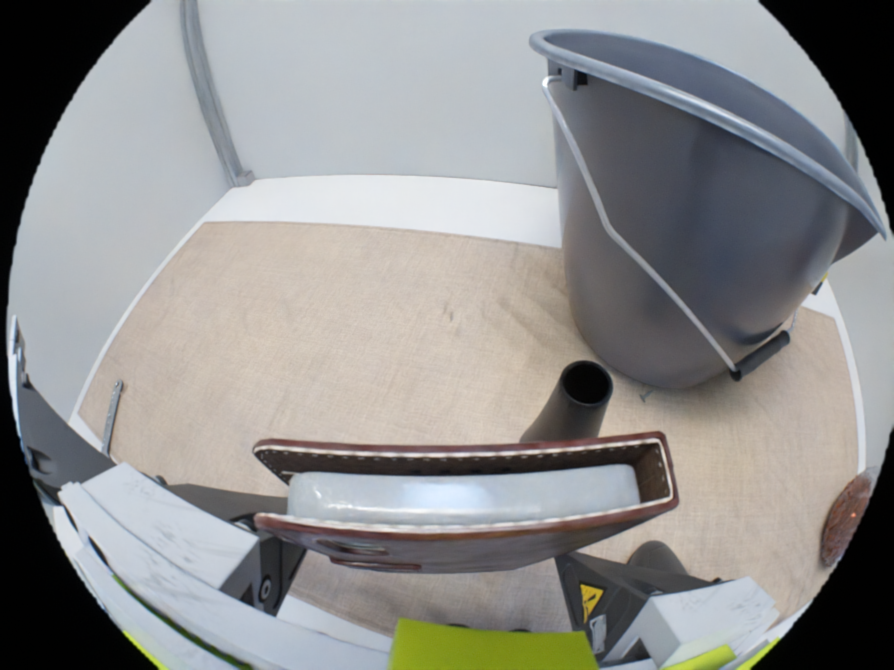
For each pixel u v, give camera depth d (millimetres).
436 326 401
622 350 301
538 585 237
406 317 412
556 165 267
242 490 297
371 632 219
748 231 145
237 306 449
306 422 340
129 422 343
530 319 397
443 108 497
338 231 524
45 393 281
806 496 222
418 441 323
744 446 278
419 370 369
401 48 427
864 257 266
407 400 349
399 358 379
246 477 305
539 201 534
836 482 211
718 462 275
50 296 292
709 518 245
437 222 516
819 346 329
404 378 364
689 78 277
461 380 358
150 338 431
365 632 219
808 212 113
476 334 390
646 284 223
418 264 463
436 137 541
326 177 643
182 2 287
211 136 579
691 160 140
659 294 220
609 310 277
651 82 120
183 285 495
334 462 64
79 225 334
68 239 314
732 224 148
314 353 391
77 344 370
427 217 526
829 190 94
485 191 559
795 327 354
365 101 512
